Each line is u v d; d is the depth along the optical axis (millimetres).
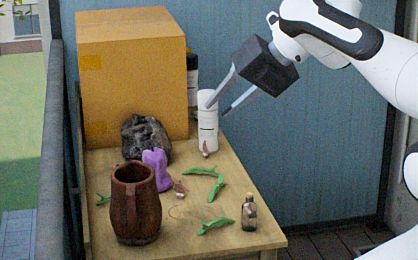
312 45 1134
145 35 1963
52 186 1294
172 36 1950
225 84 1318
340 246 3016
